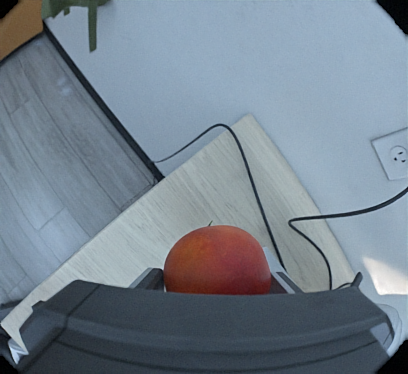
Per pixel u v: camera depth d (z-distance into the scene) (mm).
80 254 288
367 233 373
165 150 828
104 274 295
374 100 229
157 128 758
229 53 358
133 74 633
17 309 237
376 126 250
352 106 263
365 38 180
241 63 357
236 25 306
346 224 407
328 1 178
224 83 418
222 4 290
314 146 361
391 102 209
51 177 940
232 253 104
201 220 353
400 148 228
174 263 110
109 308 54
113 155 1052
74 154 990
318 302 57
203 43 380
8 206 845
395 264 342
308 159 390
